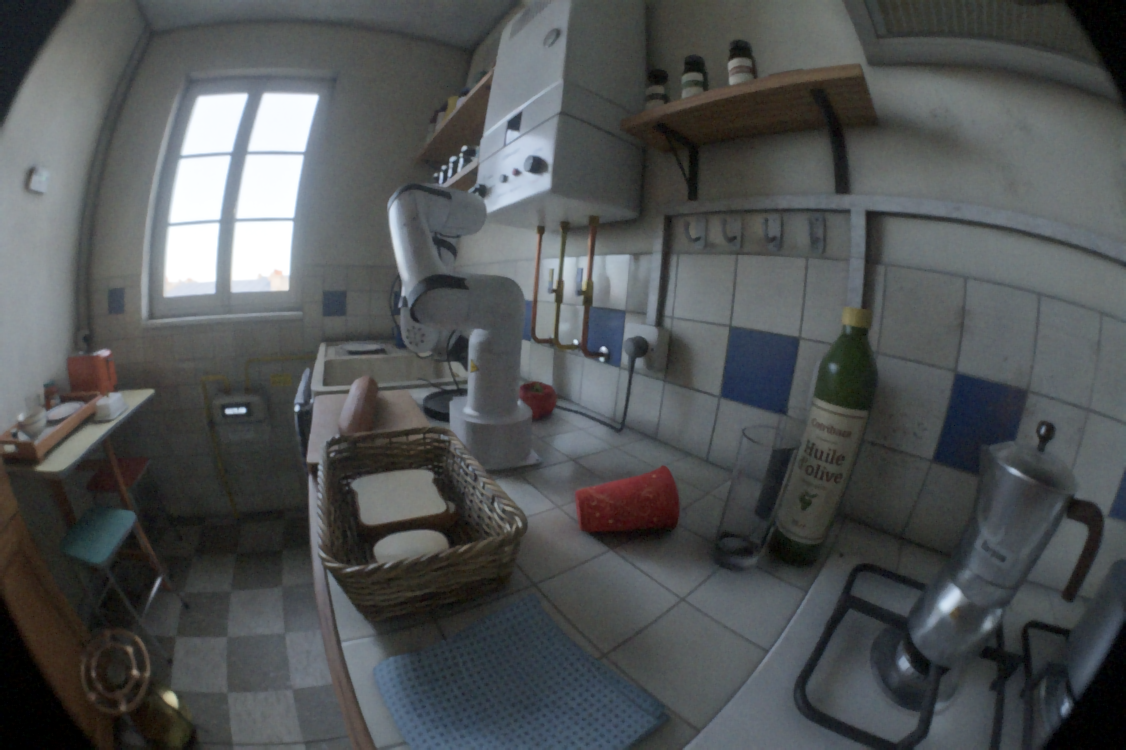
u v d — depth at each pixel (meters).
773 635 0.210
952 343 0.256
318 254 1.310
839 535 0.337
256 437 1.121
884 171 0.302
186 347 0.953
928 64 0.182
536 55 0.551
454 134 1.169
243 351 1.153
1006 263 0.180
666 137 0.502
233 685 0.390
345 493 0.370
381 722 0.121
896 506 0.309
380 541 0.258
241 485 1.188
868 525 0.340
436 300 0.408
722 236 0.532
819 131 0.364
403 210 0.444
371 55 1.150
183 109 0.668
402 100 1.338
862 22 0.189
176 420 0.939
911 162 0.265
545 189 0.544
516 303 0.493
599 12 0.485
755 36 0.393
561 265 0.769
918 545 0.272
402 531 0.290
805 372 0.432
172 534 0.804
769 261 0.465
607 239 0.752
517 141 0.613
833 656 0.162
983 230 0.201
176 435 0.940
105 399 0.442
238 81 0.821
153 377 0.839
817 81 0.259
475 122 1.072
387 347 1.421
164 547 0.707
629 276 0.700
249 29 0.673
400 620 0.217
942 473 0.259
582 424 0.728
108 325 0.621
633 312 0.698
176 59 0.463
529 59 0.572
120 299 0.658
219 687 0.348
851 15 0.188
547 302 0.937
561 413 0.786
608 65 0.531
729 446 0.537
